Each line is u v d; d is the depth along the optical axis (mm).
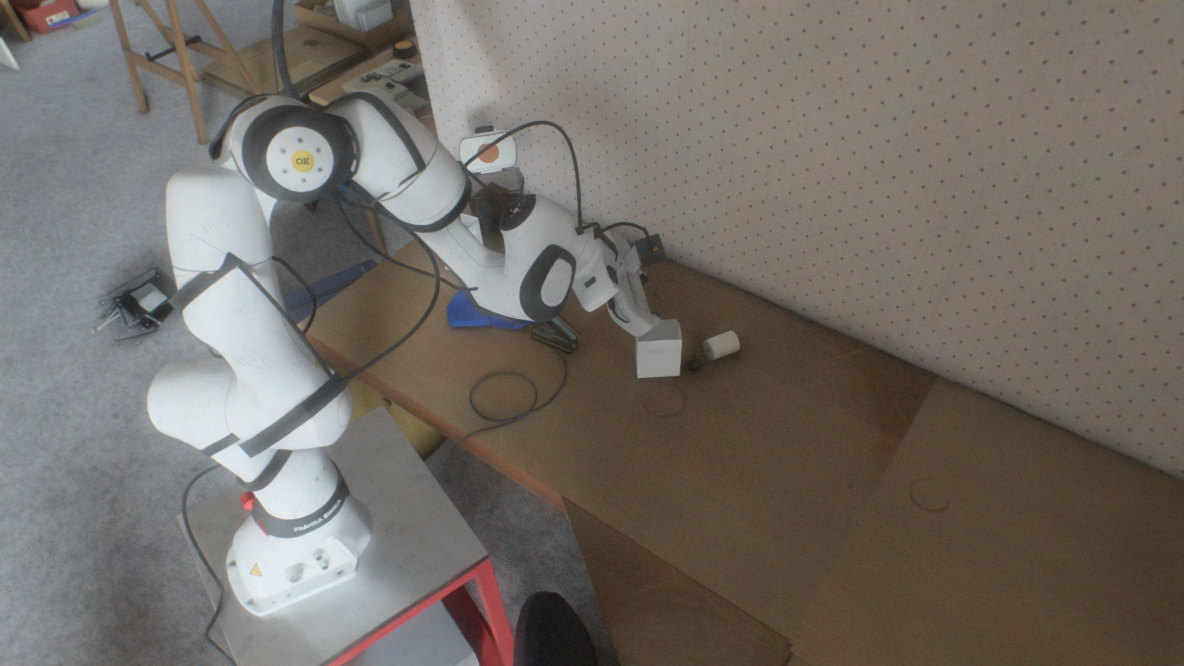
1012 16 980
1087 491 1223
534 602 1000
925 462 1273
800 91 1229
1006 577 1129
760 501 1234
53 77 3939
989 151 1104
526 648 942
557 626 997
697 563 1163
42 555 2021
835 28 1131
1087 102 988
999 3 980
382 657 1481
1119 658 1042
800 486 1250
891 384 1391
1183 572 1123
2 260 2900
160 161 3340
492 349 1490
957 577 1132
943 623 1086
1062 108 1010
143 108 3622
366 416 1370
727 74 1293
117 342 2568
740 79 1284
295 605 1127
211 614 1890
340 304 1596
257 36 4181
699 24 1267
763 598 1121
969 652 1056
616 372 1436
